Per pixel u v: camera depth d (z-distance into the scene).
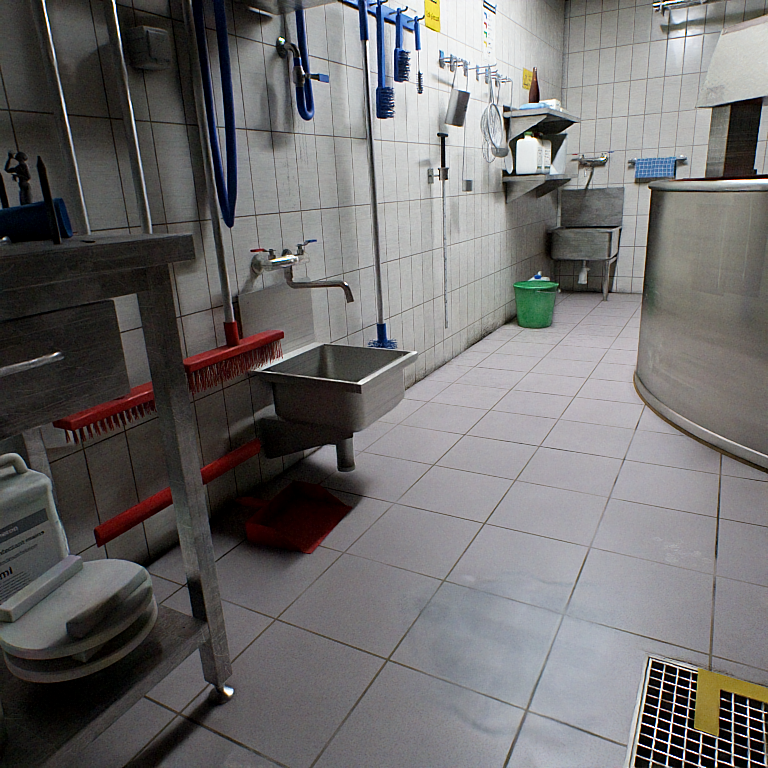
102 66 1.403
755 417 2.016
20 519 1.128
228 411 1.896
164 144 1.578
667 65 4.535
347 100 2.283
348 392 1.805
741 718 1.122
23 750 0.886
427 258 3.043
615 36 4.638
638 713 1.141
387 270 2.695
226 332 1.761
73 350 0.857
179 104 1.606
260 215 1.929
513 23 3.767
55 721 0.933
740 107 3.330
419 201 2.898
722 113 3.366
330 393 1.835
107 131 1.432
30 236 0.980
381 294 2.485
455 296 3.417
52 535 1.186
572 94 4.895
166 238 0.920
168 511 1.724
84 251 0.804
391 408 2.020
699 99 3.361
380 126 2.512
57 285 0.813
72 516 1.460
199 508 1.083
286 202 2.035
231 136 1.651
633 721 1.118
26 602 1.007
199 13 1.589
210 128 1.676
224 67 1.603
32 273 0.747
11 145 1.247
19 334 0.788
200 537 1.093
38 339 0.811
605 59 4.714
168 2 1.542
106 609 0.989
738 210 1.966
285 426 2.001
